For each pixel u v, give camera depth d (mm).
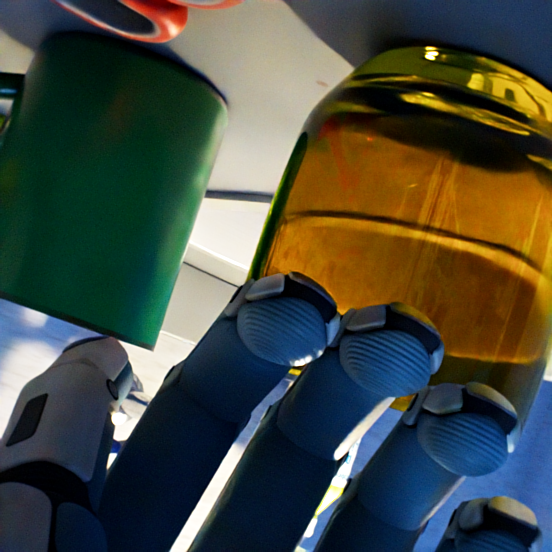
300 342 124
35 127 269
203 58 266
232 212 655
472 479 1202
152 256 276
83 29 275
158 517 145
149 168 271
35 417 138
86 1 227
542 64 194
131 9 231
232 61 261
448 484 142
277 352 126
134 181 269
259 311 126
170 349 837
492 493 1242
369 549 149
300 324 124
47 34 291
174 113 276
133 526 143
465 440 120
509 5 174
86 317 262
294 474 154
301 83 260
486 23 185
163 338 830
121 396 167
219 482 897
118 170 266
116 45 271
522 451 1281
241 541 149
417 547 1139
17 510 112
